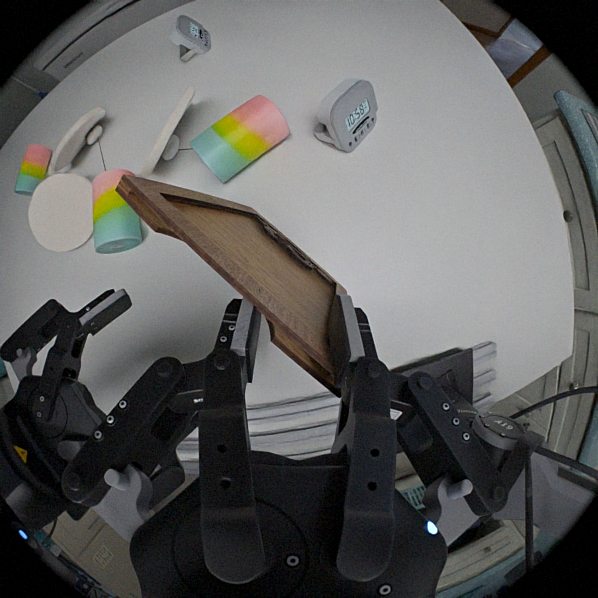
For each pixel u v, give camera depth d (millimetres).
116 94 284
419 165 274
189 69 274
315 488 51
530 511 64
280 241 239
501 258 278
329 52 260
